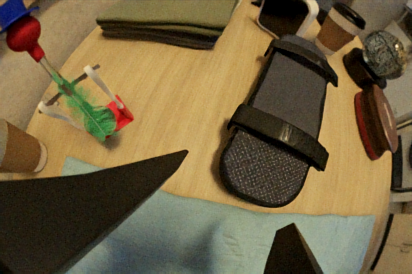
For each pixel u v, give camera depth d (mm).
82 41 223
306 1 131
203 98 182
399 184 784
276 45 163
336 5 133
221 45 208
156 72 190
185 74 190
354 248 126
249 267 126
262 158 132
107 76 187
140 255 129
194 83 187
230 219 142
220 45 208
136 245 132
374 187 158
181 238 138
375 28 1103
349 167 166
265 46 213
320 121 146
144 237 134
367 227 136
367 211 147
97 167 149
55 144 158
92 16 209
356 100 191
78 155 157
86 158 157
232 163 130
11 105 130
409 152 728
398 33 693
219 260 132
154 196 145
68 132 164
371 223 138
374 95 151
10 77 113
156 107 176
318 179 160
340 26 152
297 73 161
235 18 232
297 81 157
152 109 175
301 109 147
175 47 204
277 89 152
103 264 120
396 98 974
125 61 195
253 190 125
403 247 414
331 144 173
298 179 128
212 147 166
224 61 199
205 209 145
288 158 133
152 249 131
